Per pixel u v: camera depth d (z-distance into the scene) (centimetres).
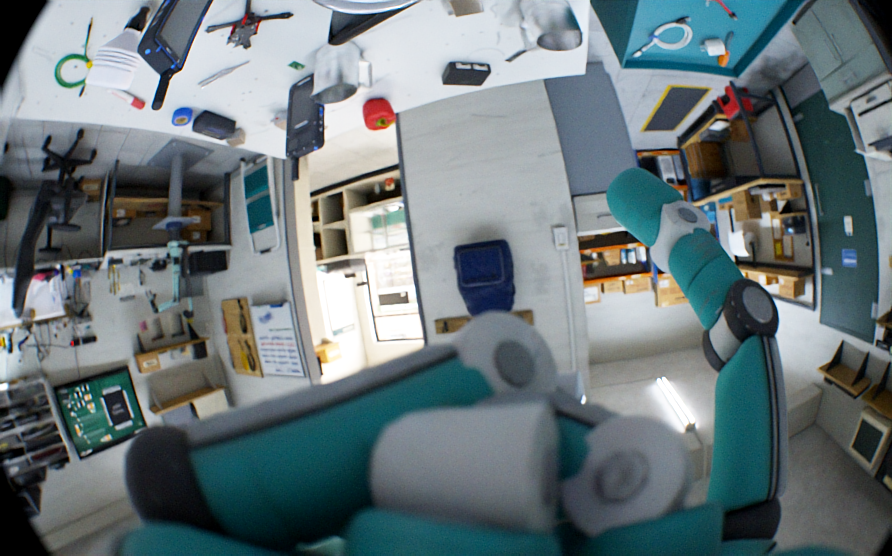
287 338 236.1
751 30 27.4
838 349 93.5
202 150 179.0
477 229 189.7
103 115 20.5
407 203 199.0
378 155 317.6
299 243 254.2
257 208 228.8
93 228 117.6
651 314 433.4
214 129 49.8
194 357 230.5
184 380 219.1
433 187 194.8
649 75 179.2
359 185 378.2
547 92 183.2
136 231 176.6
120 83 12.7
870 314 56.2
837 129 65.6
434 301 200.1
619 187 9.0
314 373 237.2
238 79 41.4
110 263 122.7
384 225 363.0
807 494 55.9
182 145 155.5
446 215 194.0
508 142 180.6
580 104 178.4
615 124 173.7
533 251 182.2
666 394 297.6
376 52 49.0
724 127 214.4
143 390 162.4
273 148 78.8
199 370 242.4
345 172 349.2
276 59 41.0
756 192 176.0
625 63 57.2
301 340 231.6
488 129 183.0
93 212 115.5
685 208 7.6
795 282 155.8
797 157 137.2
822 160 99.9
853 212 72.6
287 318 234.1
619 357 451.0
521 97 175.8
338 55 42.4
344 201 374.6
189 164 189.3
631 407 302.2
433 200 195.4
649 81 188.7
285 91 52.9
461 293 181.5
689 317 415.2
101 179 111.8
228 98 45.9
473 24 44.7
